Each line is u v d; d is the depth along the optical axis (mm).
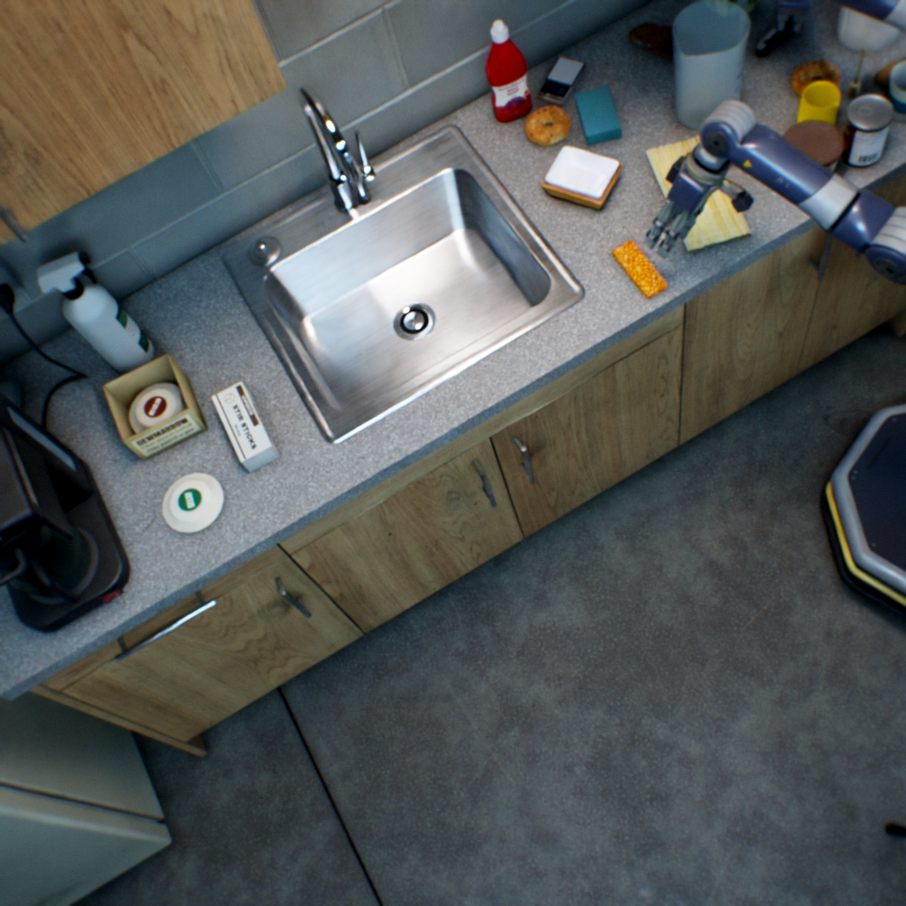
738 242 1848
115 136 1341
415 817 2411
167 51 1283
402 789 2443
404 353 2072
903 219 1451
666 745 2383
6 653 1756
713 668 2437
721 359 2241
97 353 1989
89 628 1749
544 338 1834
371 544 2088
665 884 2262
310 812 2457
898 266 1454
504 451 2059
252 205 2018
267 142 1915
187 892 2428
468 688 2516
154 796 2482
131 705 2115
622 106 2022
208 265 2032
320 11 1751
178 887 2436
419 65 1954
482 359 1837
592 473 2383
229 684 2285
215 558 1764
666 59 2053
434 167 2035
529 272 1981
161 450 1862
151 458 1869
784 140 1505
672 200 1637
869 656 2388
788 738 2344
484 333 2059
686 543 2574
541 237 1920
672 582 2539
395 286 2143
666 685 2439
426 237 2145
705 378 2279
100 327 1807
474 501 2175
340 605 2250
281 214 2055
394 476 1909
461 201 2102
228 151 1886
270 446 1785
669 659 2463
